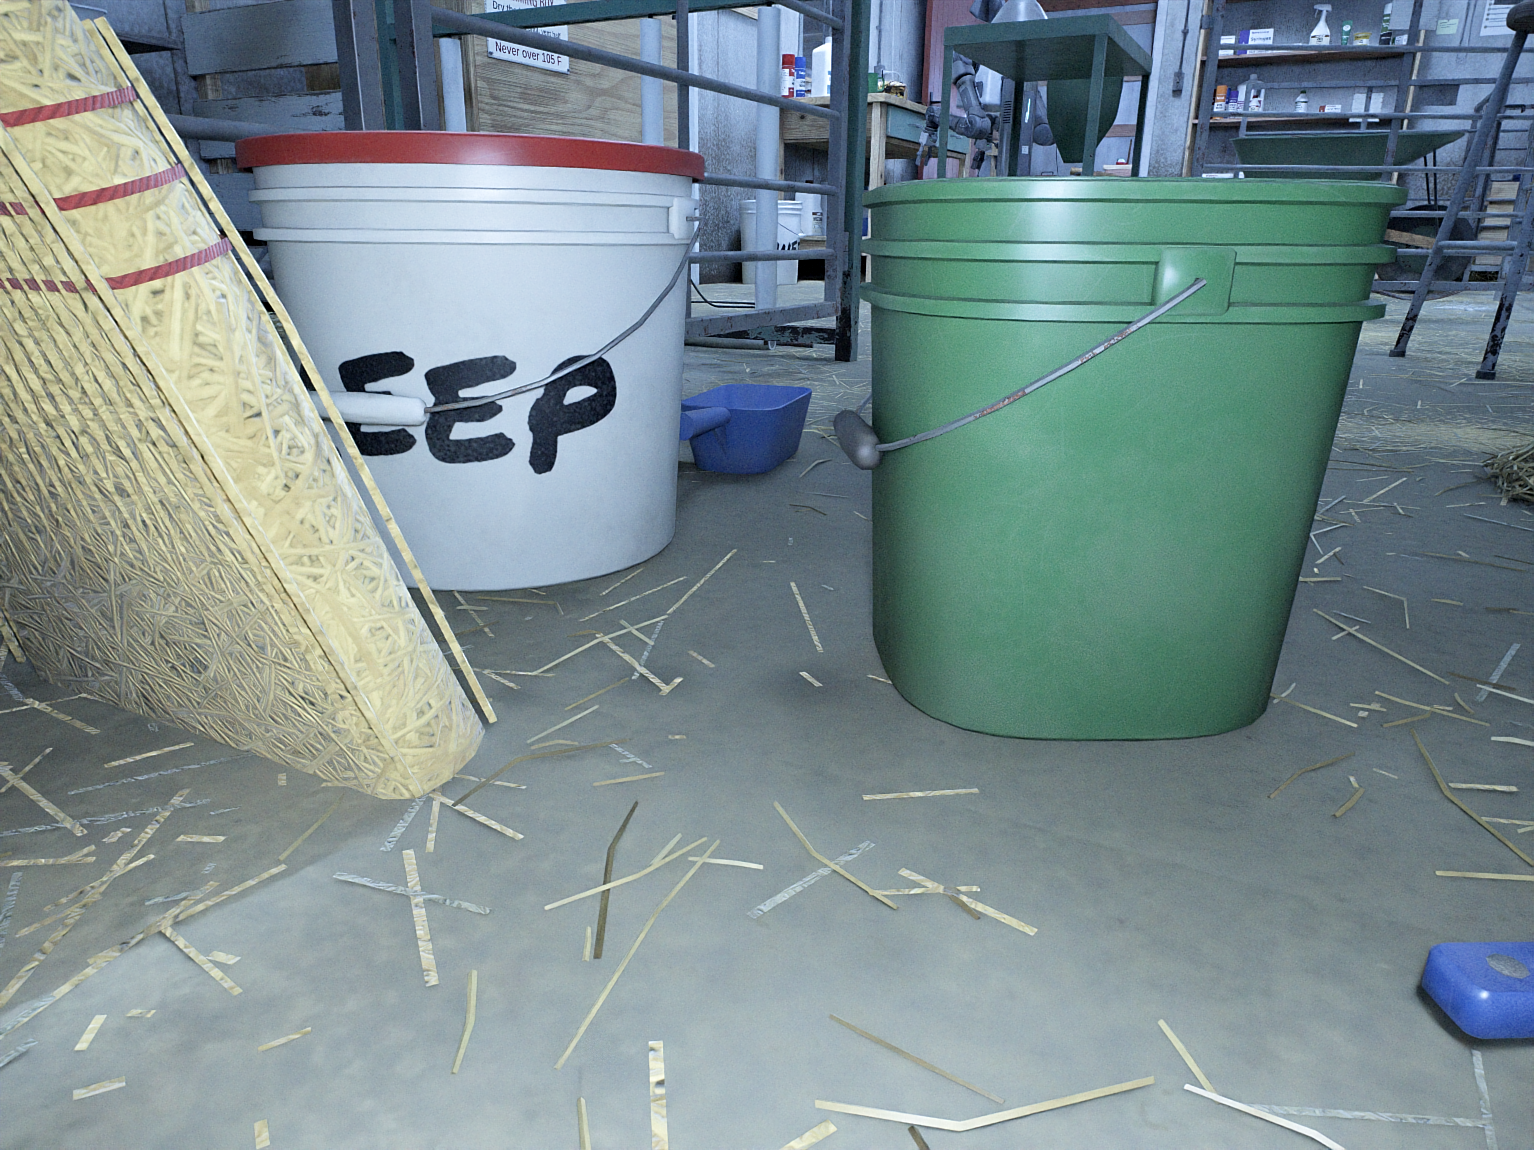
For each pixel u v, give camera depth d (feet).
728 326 4.982
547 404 2.123
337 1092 0.938
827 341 6.371
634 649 1.939
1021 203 1.334
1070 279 1.351
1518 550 2.621
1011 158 13.390
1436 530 2.794
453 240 1.941
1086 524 1.467
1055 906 1.209
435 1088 0.943
